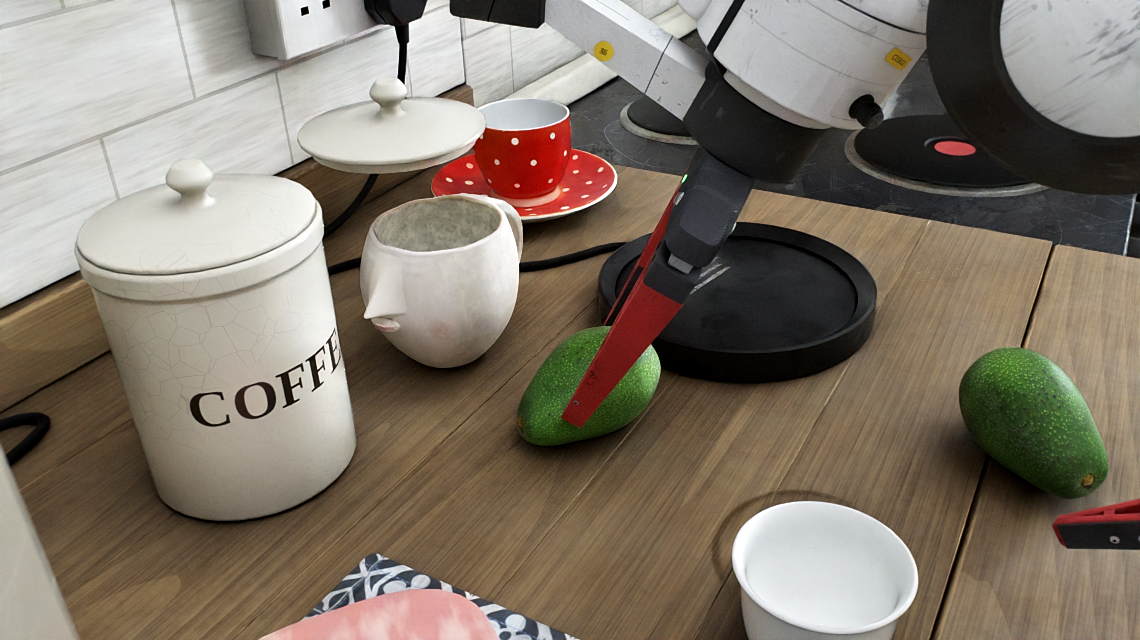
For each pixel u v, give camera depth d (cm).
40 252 59.8
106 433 57.0
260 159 73.7
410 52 86.2
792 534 41.1
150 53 63.3
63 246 61.0
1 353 57.9
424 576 46.2
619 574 46.0
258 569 47.1
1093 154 27.0
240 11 68.9
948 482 50.9
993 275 69.8
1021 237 74.8
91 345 63.2
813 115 39.0
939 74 29.8
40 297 59.8
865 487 50.7
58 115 58.8
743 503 50.0
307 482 50.3
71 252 61.6
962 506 49.3
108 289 43.3
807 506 40.8
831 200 83.8
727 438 54.6
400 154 53.0
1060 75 26.0
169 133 66.0
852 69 37.8
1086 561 45.8
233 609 44.9
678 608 44.1
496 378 60.6
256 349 45.5
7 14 54.8
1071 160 27.6
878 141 93.2
